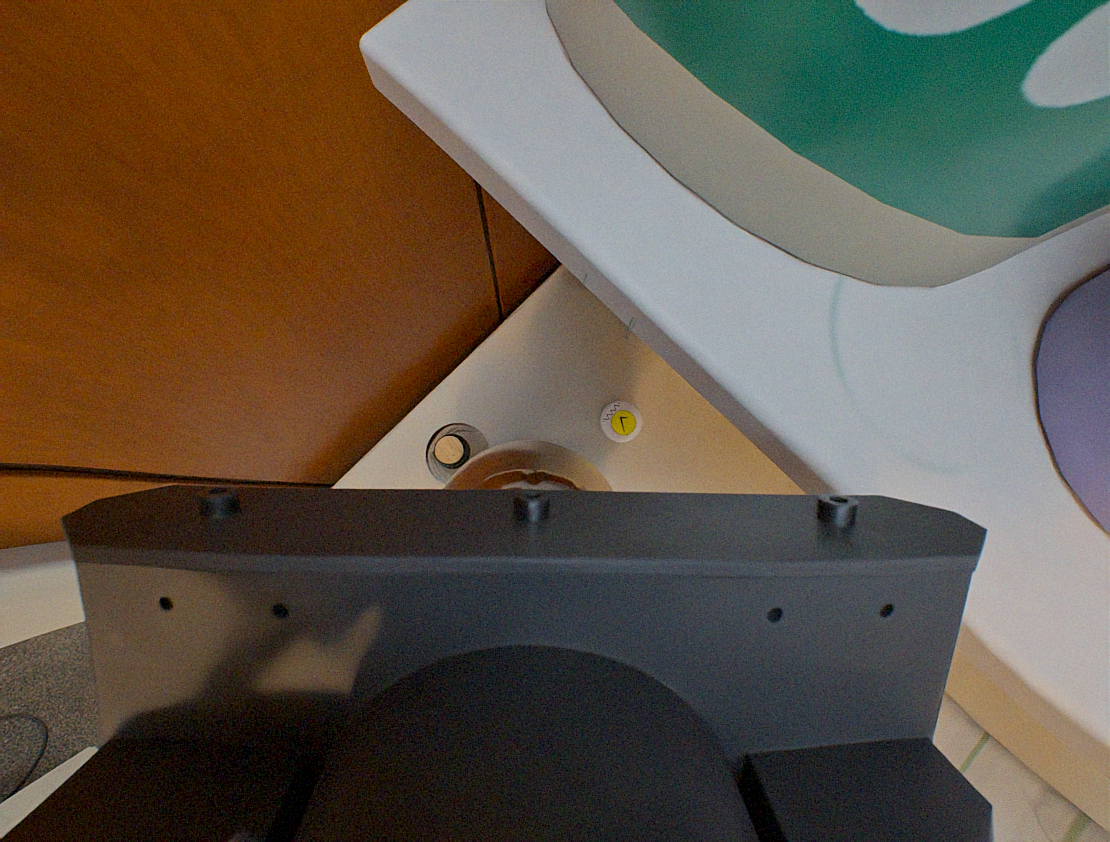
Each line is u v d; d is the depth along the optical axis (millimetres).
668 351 121
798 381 112
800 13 67
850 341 114
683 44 86
